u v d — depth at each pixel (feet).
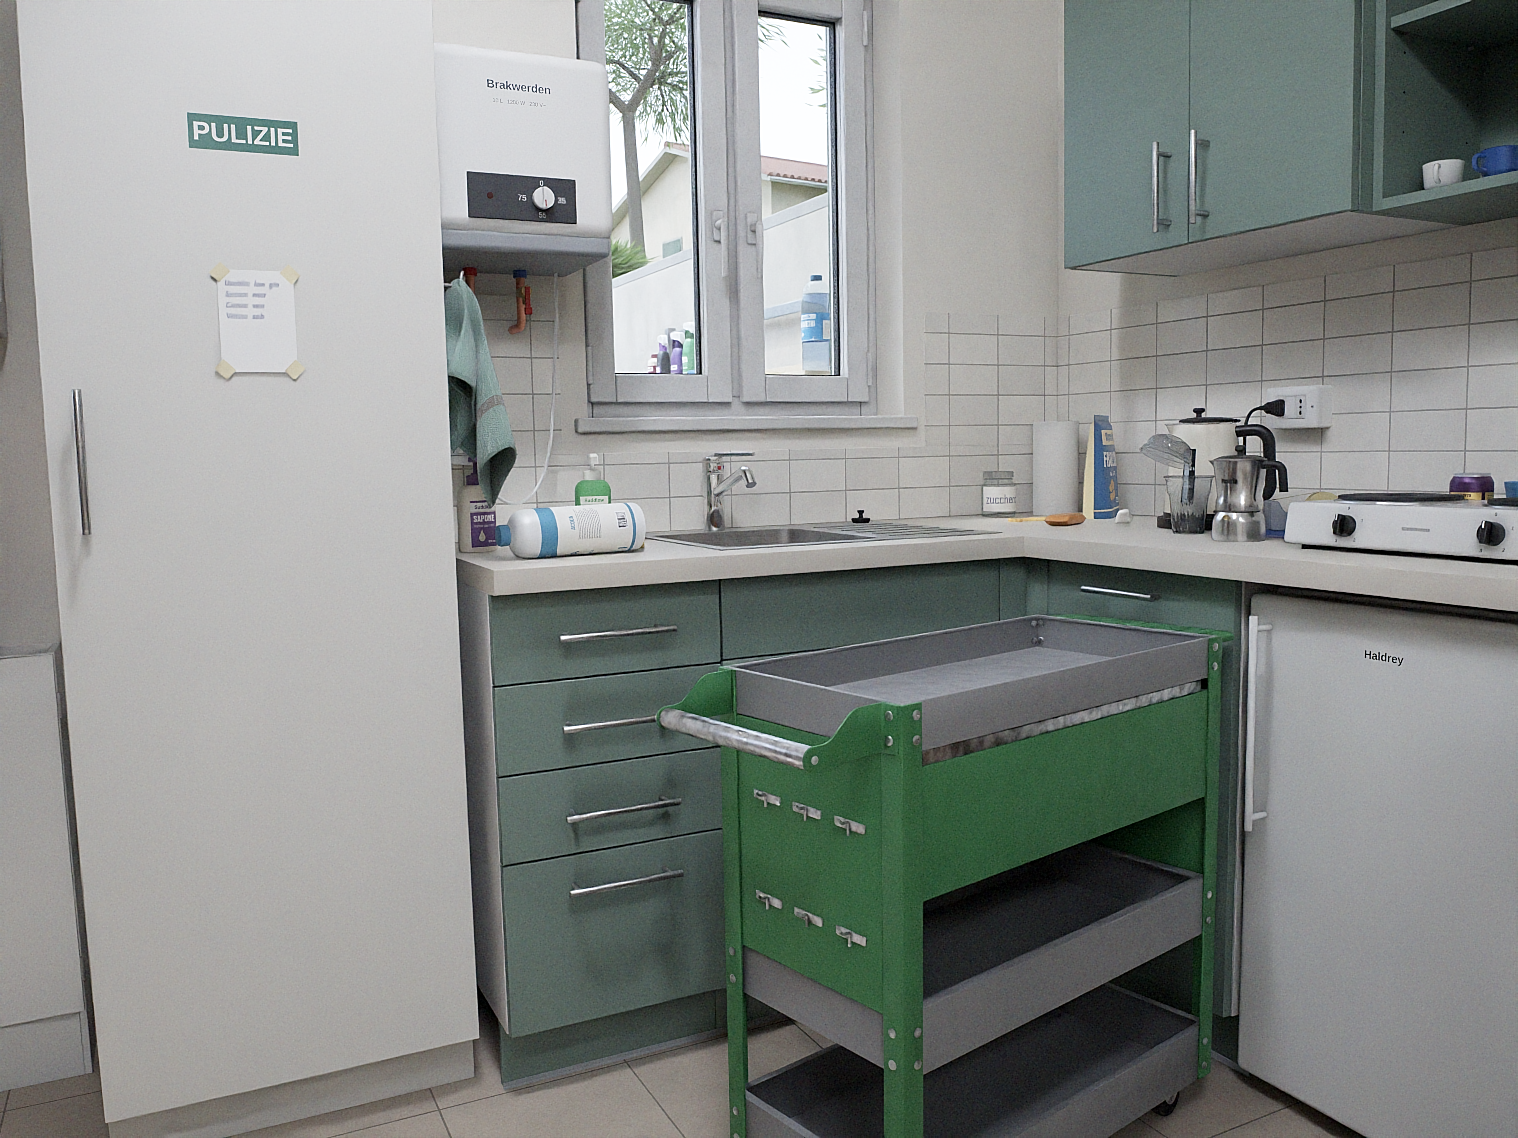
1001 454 9.810
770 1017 7.293
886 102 9.301
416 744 6.188
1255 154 6.800
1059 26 9.725
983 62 9.441
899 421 9.286
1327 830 5.759
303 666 5.904
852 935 4.789
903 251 9.251
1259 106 6.751
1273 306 8.012
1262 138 6.748
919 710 4.516
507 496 7.991
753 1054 6.898
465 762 6.873
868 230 9.528
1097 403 9.600
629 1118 6.252
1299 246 7.473
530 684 6.224
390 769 6.139
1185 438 7.676
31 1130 6.187
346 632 5.984
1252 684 5.948
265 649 5.817
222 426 5.647
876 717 4.510
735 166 8.932
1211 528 7.559
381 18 5.811
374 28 5.800
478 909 6.825
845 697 4.718
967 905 6.393
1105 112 7.847
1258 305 8.122
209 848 5.775
